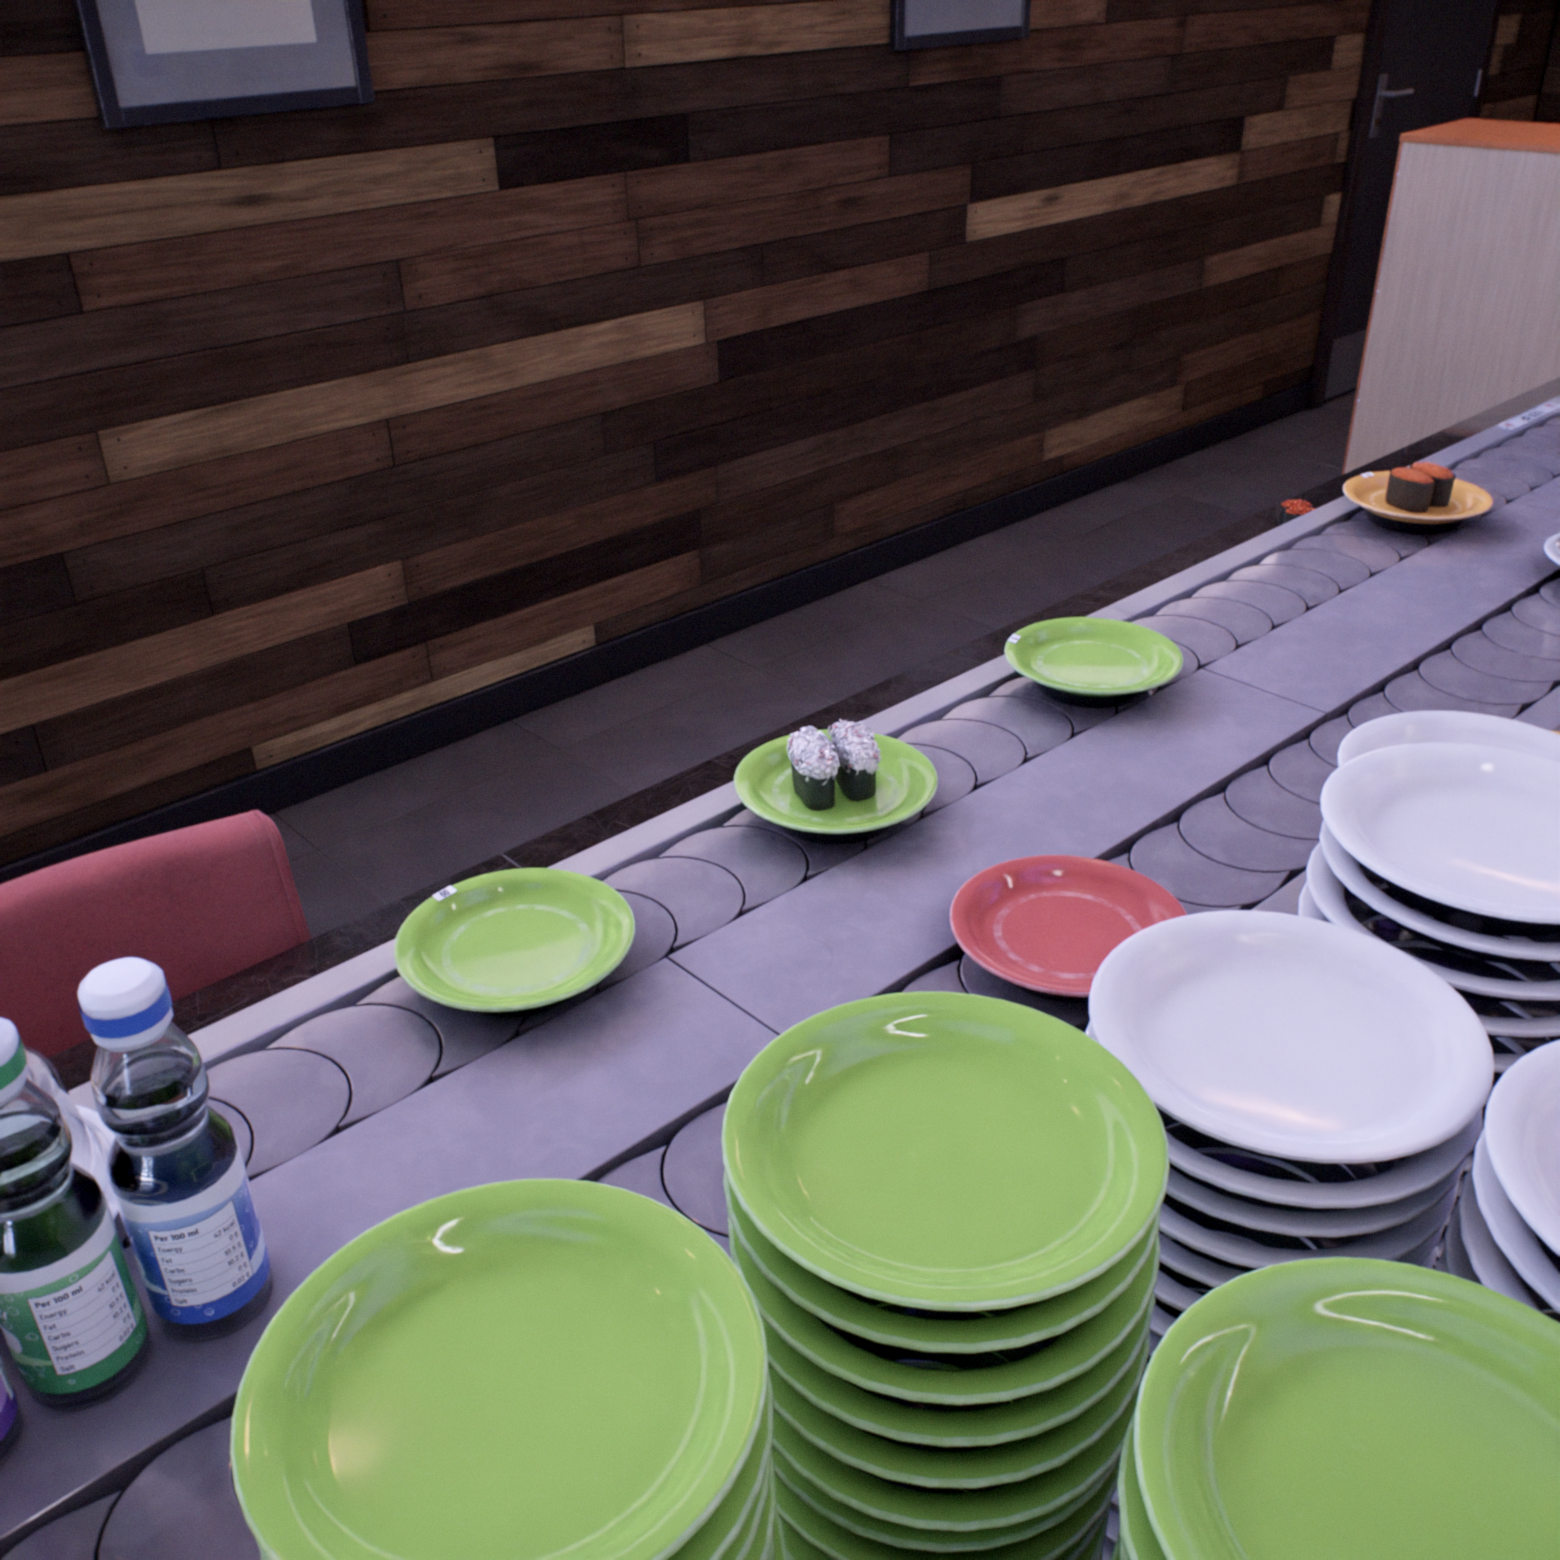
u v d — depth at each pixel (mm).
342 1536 387
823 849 1063
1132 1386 503
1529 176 3769
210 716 3007
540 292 3173
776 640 3881
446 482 3185
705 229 3403
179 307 2679
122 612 2805
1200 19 4336
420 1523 393
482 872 1637
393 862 2994
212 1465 646
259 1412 412
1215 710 1227
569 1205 478
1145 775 1137
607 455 3453
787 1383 486
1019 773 1143
